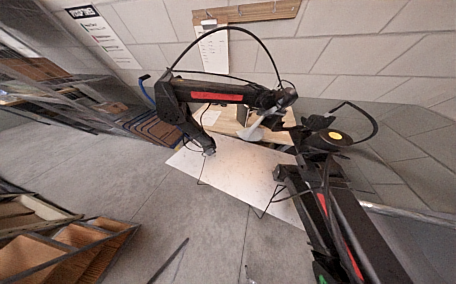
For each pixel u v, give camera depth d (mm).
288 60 612
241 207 972
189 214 940
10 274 466
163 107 178
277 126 310
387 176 705
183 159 494
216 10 489
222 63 673
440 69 502
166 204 1004
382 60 521
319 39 506
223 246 785
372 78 596
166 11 542
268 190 380
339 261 156
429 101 619
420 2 367
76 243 665
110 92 1399
